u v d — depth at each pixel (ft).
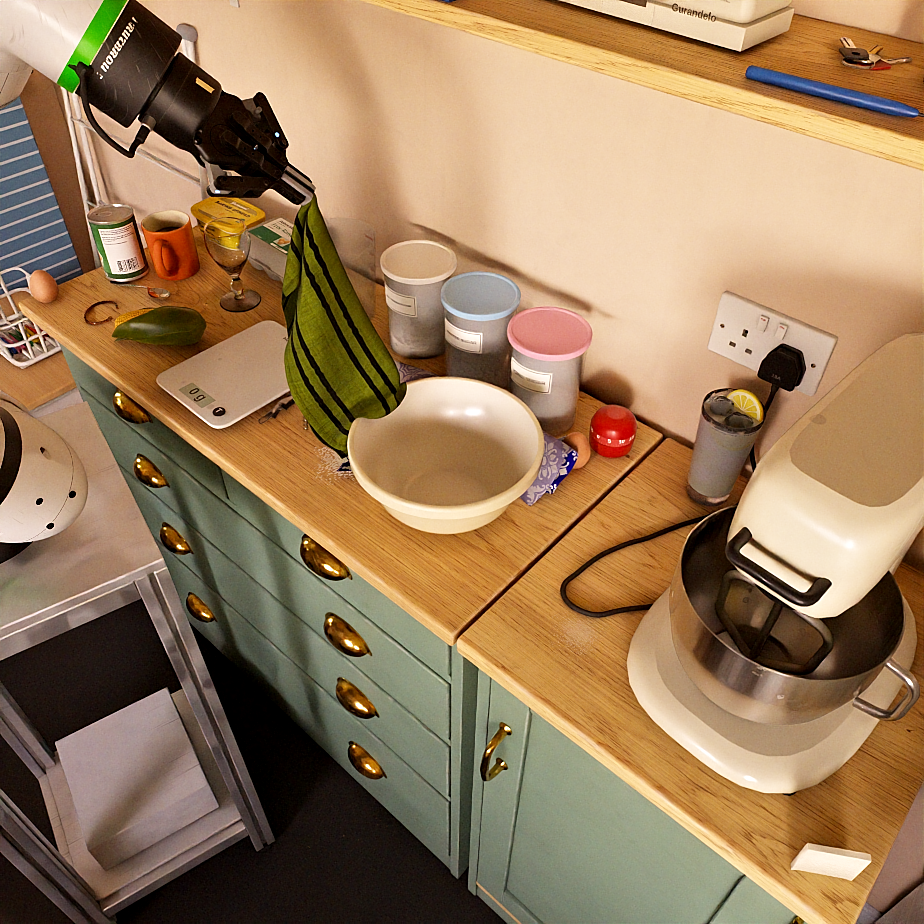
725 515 2.653
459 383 3.489
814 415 2.186
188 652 3.622
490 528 3.385
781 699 2.279
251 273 4.760
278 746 5.780
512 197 3.752
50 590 3.074
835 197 2.777
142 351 4.208
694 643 2.390
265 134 2.757
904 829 4.256
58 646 6.333
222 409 3.791
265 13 4.216
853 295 2.917
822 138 2.012
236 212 4.870
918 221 2.641
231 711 5.966
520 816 3.884
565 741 3.134
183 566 5.565
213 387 3.917
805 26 2.460
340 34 3.936
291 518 3.459
